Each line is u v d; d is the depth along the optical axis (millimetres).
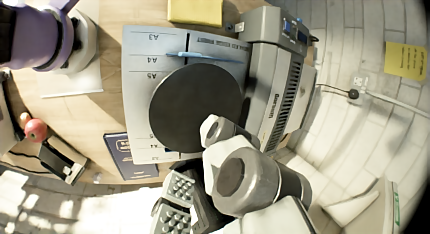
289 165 554
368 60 242
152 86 237
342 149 364
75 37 164
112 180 346
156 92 199
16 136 155
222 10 285
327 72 472
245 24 271
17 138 157
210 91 230
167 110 215
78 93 236
